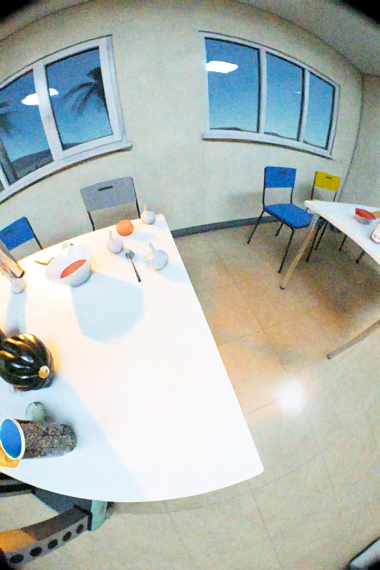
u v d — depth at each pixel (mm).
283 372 856
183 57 462
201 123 965
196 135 1043
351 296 1145
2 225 985
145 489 136
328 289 1218
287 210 1223
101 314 340
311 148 1230
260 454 581
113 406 222
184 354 278
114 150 979
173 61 486
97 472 147
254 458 161
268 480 471
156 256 385
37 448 99
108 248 454
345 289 1201
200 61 504
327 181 1298
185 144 1089
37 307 363
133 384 247
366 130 777
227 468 156
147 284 388
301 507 286
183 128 977
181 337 299
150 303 352
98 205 1025
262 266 1436
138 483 142
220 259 1523
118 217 1440
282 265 1313
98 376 255
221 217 1757
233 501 416
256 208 1762
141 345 292
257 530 242
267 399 771
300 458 514
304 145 1203
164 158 1146
